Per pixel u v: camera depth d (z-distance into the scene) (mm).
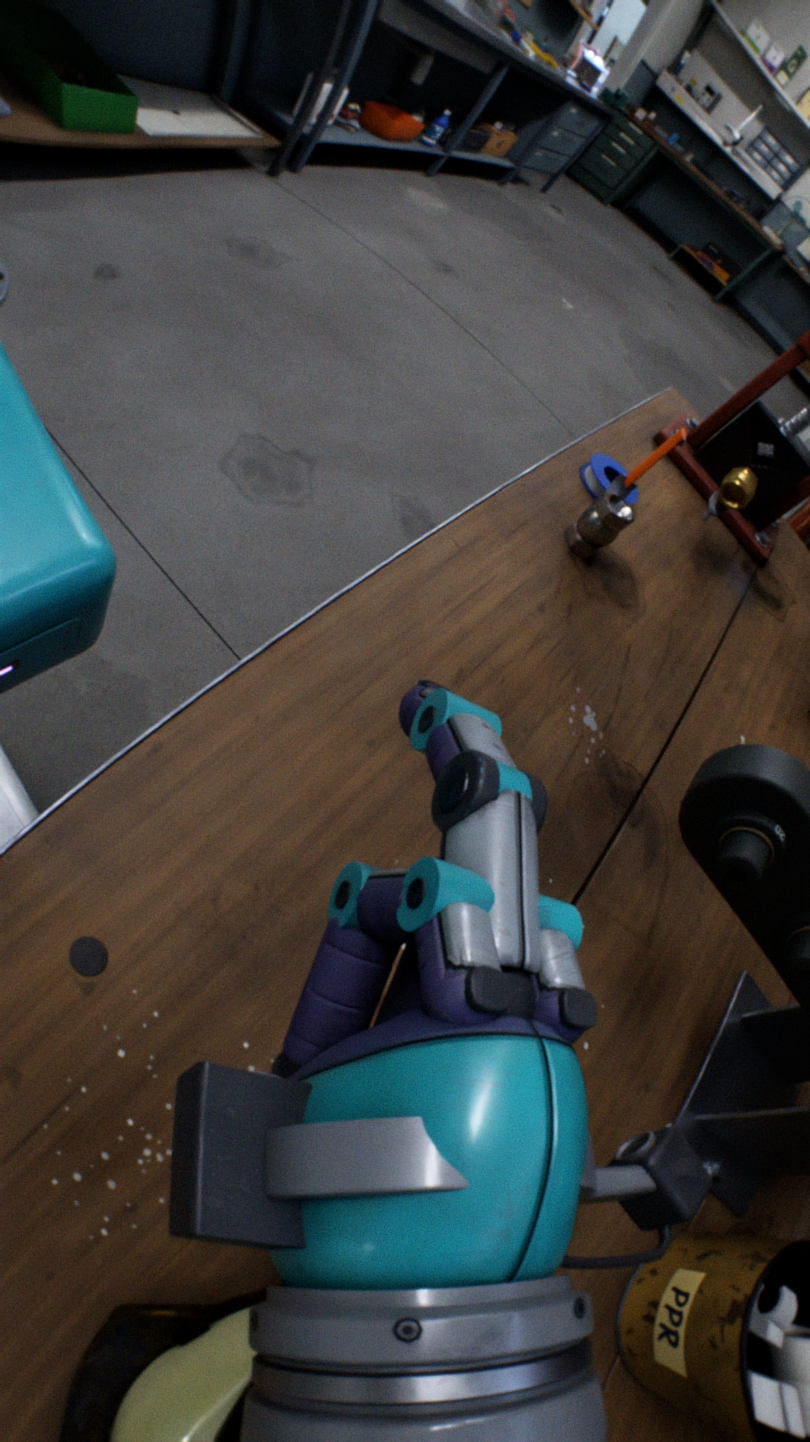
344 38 2292
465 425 2046
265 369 1719
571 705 432
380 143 2520
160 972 257
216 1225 82
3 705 1084
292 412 1701
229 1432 143
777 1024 384
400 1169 87
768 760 251
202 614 1355
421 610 400
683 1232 319
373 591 387
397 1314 72
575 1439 64
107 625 1241
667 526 591
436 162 2945
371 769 343
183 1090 102
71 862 256
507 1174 86
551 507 507
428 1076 96
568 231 3702
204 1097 96
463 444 1999
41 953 236
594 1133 323
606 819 410
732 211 4221
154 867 273
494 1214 84
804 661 641
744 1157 348
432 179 3056
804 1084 420
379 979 140
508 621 433
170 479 1435
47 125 1499
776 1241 265
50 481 269
